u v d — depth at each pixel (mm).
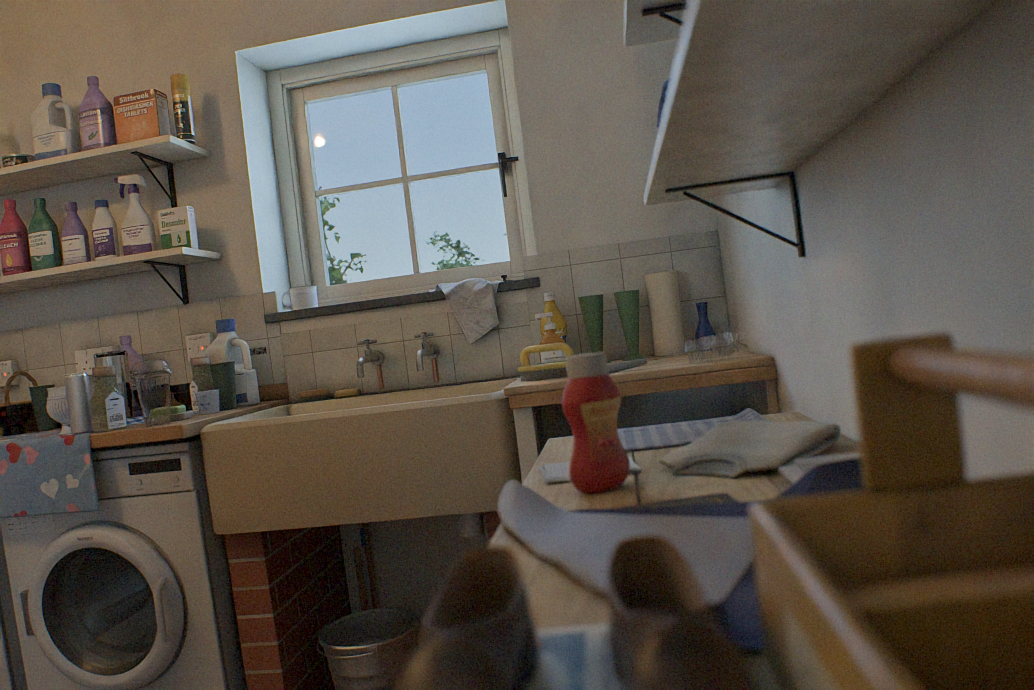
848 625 271
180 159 2432
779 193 1422
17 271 2392
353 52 2583
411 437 1790
